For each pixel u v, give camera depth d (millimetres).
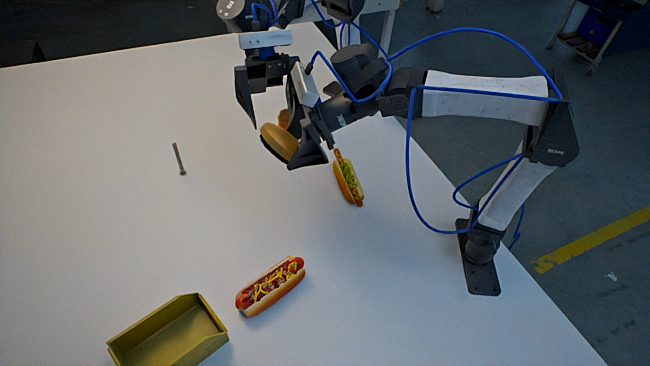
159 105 1207
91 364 713
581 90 2905
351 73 648
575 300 1758
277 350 753
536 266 1861
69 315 768
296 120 752
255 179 1036
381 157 1126
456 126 2517
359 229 954
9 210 917
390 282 865
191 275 842
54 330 747
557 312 847
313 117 663
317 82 1348
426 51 3116
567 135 593
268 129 717
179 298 739
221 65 1374
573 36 3161
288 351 753
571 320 1693
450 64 3013
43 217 911
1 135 1074
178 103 1220
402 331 795
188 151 1086
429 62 3010
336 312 811
